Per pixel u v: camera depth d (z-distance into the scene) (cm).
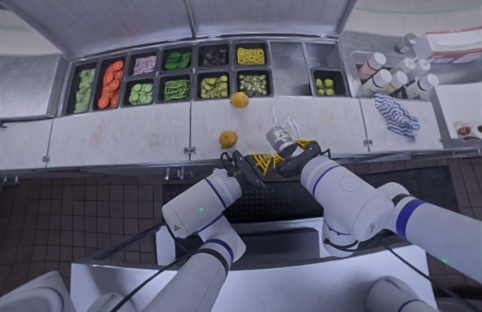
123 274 58.0
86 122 70.5
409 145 68.7
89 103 75.2
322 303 56.3
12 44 78.8
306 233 124.6
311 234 124.4
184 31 77.8
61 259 143.0
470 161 160.0
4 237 146.4
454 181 155.9
